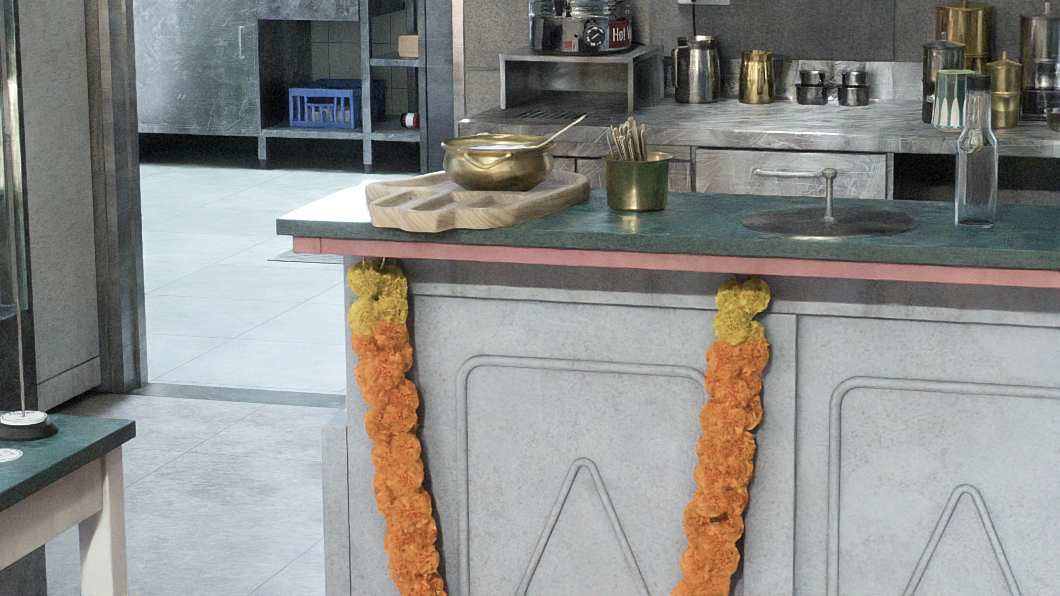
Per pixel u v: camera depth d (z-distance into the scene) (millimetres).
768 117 5814
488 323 3023
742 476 2904
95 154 6741
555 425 3023
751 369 2876
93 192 6765
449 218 2789
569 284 2969
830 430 2920
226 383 6974
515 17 6330
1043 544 2879
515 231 2795
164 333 7631
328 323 7755
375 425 3010
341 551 3122
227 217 9722
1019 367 2848
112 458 2773
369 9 10659
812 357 2915
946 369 2873
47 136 6481
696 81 6059
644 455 2998
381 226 2810
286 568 5300
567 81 6297
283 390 6886
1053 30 5772
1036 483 2868
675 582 3018
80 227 6684
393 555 3040
